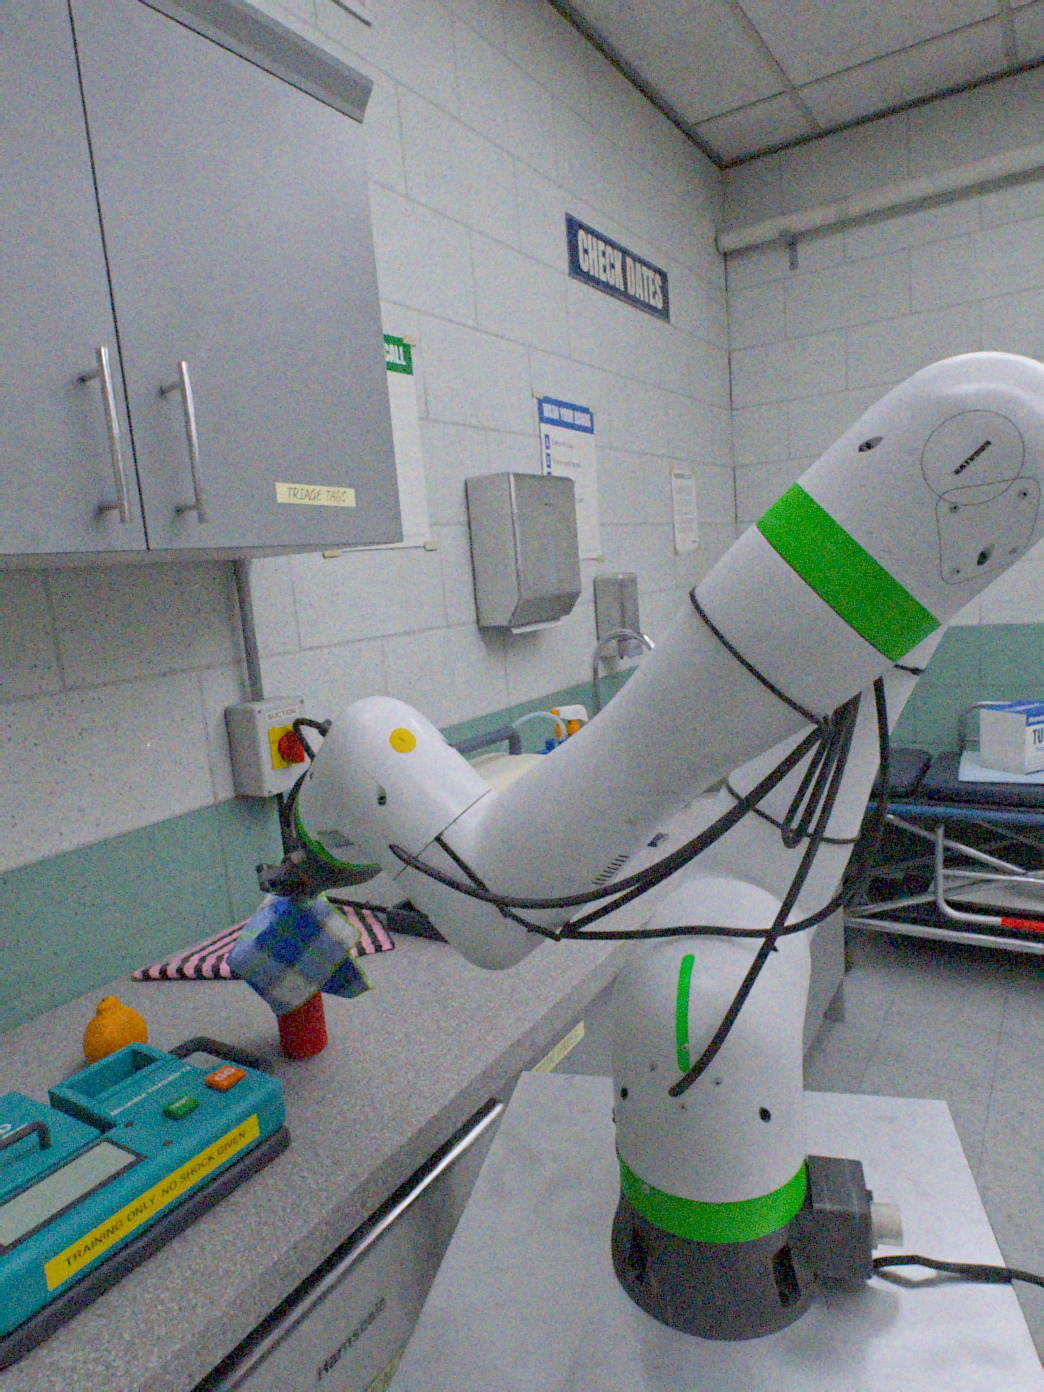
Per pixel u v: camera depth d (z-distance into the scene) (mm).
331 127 1158
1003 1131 2121
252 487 1057
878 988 2842
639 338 2741
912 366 3105
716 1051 552
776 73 2708
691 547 3128
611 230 2568
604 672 2575
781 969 618
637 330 2728
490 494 1938
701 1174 577
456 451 1949
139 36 922
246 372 1046
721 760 558
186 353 976
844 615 492
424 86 1836
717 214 3304
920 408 469
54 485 853
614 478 2611
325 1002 1138
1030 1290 1674
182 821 1366
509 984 1146
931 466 462
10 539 819
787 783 707
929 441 462
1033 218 2847
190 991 1201
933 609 493
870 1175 723
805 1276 603
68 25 858
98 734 1247
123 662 1278
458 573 1963
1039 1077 2317
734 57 2610
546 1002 1091
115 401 860
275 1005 976
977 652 3153
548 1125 822
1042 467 449
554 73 2282
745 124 3026
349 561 1670
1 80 806
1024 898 2734
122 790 1280
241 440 1042
